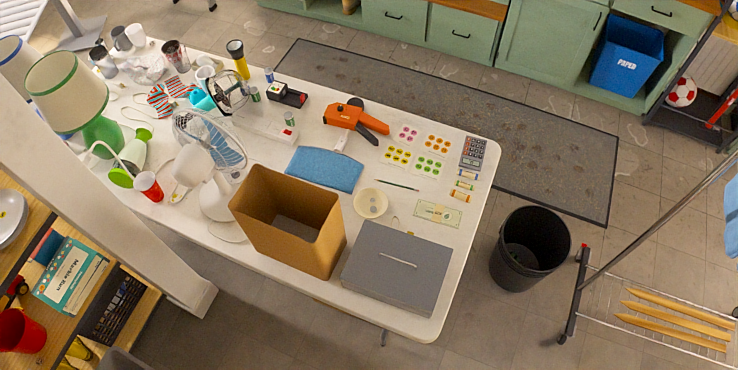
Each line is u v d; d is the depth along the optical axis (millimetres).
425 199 1446
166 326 1960
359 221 1410
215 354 1896
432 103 2609
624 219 2197
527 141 2457
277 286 2062
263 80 1737
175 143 1587
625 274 2042
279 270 1330
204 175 1202
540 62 2494
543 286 2030
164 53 1745
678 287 1992
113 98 1721
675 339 1862
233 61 1801
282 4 2994
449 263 1332
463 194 1425
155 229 2223
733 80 2385
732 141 2448
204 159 1190
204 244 1380
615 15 2354
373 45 2887
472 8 2379
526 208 1860
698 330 1727
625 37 2428
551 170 2354
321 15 2929
